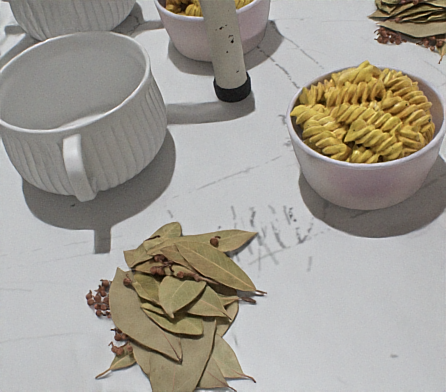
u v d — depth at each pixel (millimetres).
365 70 408
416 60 521
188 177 465
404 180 393
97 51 487
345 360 351
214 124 501
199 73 549
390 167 379
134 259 409
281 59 547
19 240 446
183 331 362
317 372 349
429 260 388
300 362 354
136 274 402
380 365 346
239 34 484
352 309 372
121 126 422
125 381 361
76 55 490
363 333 361
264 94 518
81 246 434
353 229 412
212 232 423
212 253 399
